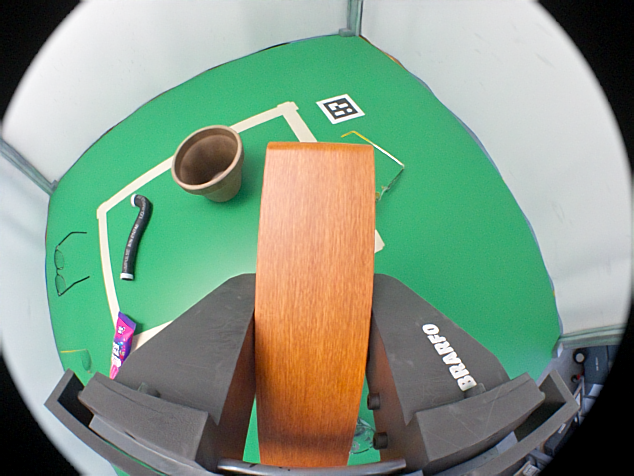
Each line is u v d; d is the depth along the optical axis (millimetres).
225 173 315
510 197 404
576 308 243
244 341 66
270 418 73
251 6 408
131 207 419
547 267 346
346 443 71
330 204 80
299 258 79
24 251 280
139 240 396
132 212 415
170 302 360
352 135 449
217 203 412
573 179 212
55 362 270
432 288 357
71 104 324
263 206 81
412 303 82
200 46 469
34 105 191
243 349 65
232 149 370
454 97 440
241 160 335
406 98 488
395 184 414
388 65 535
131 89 455
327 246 79
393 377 52
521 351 303
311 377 75
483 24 211
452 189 410
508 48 206
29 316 236
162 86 519
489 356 51
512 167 377
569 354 838
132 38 307
